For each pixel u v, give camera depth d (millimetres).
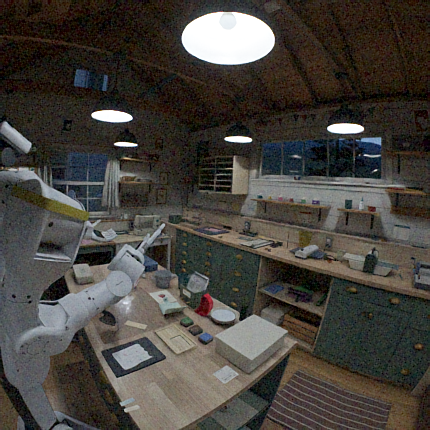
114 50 1397
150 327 881
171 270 3339
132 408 456
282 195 2500
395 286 1087
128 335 808
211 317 989
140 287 1263
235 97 2264
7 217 307
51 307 438
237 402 808
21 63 2099
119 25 2363
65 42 1170
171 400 504
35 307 338
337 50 1551
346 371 1295
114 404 764
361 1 974
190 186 4036
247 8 457
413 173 1401
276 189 2655
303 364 1510
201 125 3891
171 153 3799
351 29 1276
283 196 2578
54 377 1204
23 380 338
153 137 3554
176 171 3902
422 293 898
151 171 3617
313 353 1607
